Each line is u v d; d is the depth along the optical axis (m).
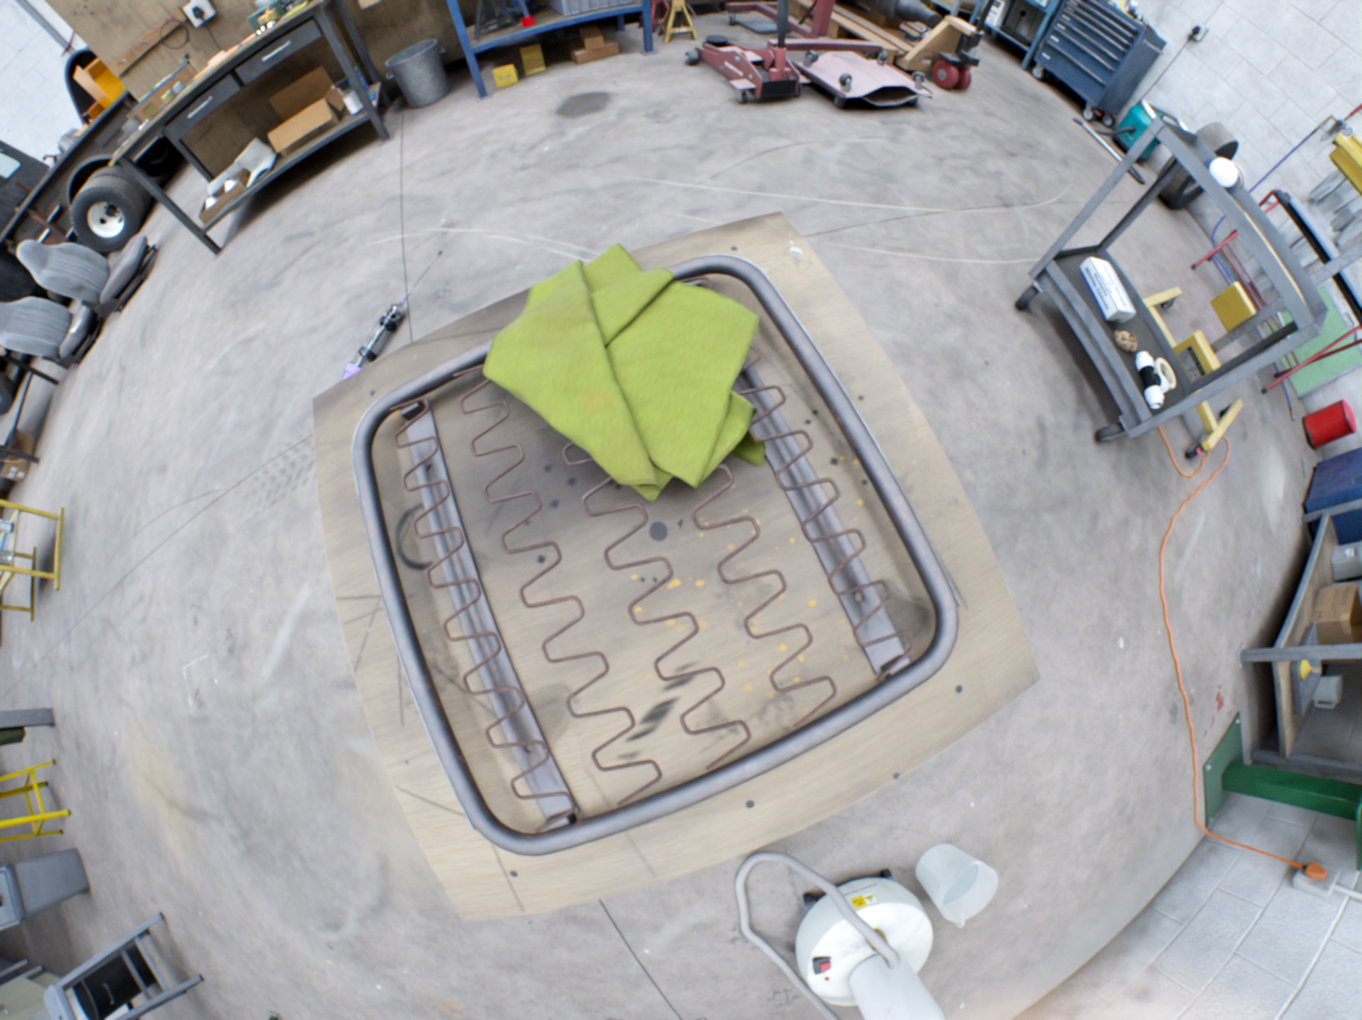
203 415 1.138
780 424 0.435
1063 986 0.573
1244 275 1.321
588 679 0.380
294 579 0.986
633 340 0.413
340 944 0.682
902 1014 0.389
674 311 0.424
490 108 1.528
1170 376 0.911
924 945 0.588
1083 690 0.892
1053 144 1.565
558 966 0.730
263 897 0.692
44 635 0.835
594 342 0.398
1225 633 0.889
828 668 0.380
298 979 0.597
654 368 0.401
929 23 1.360
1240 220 0.364
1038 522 1.016
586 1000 0.696
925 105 1.552
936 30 1.343
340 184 1.442
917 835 0.822
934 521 0.414
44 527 1.014
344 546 0.410
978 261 1.249
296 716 0.887
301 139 1.279
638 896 0.798
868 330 0.470
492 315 0.479
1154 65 1.094
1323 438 0.983
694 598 0.398
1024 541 1.004
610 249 0.498
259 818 0.783
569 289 0.450
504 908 0.315
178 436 1.121
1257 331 1.305
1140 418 0.888
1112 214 1.420
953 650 0.381
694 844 0.339
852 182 1.336
